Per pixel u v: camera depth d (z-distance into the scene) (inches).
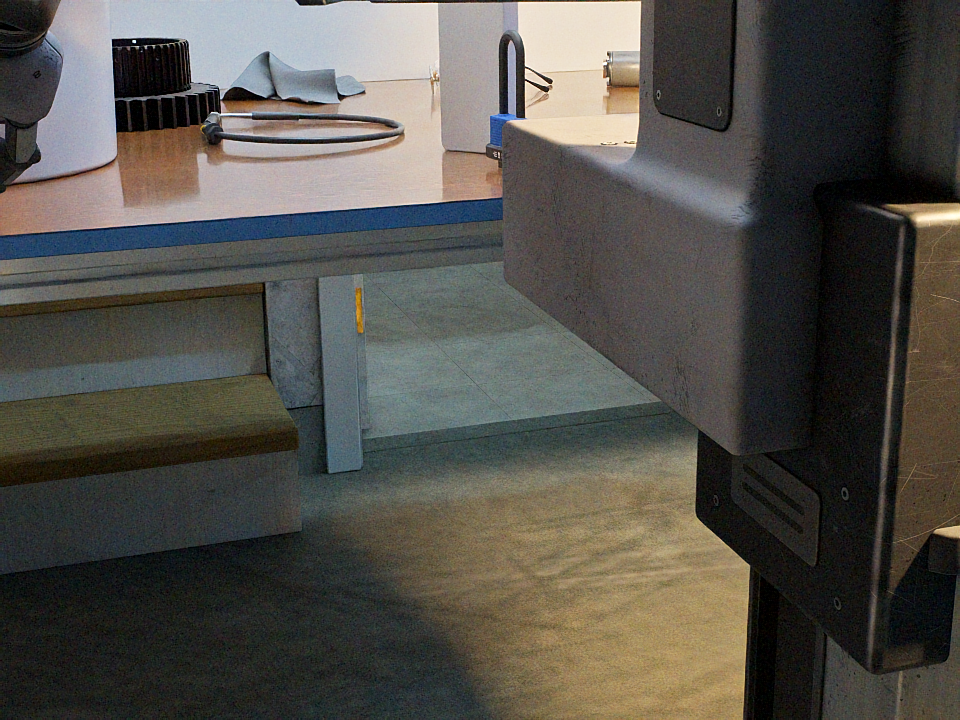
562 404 112.61
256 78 68.93
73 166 48.76
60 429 87.36
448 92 52.09
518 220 28.77
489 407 112.21
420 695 70.86
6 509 83.72
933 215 17.85
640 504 93.30
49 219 41.73
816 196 19.74
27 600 81.52
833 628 20.52
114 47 58.92
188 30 72.02
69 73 47.84
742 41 19.52
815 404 20.36
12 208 43.44
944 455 18.90
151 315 93.85
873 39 19.49
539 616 78.63
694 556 85.63
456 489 96.26
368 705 70.04
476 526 90.37
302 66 74.25
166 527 87.15
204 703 70.47
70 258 40.81
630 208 22.99
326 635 76.95
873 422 18.90
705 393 20.95
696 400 21.28
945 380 18.55
